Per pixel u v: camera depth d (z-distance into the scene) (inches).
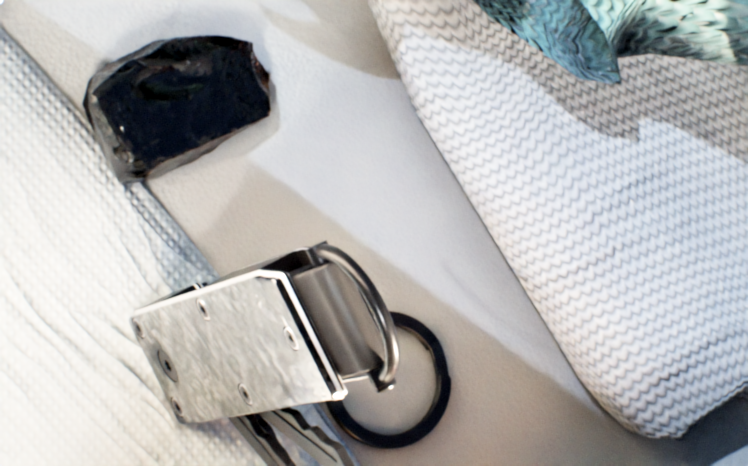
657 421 20.60
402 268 20.66
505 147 20.39
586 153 20.57
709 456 21.75
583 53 20.08
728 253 20.84
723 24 19.52
